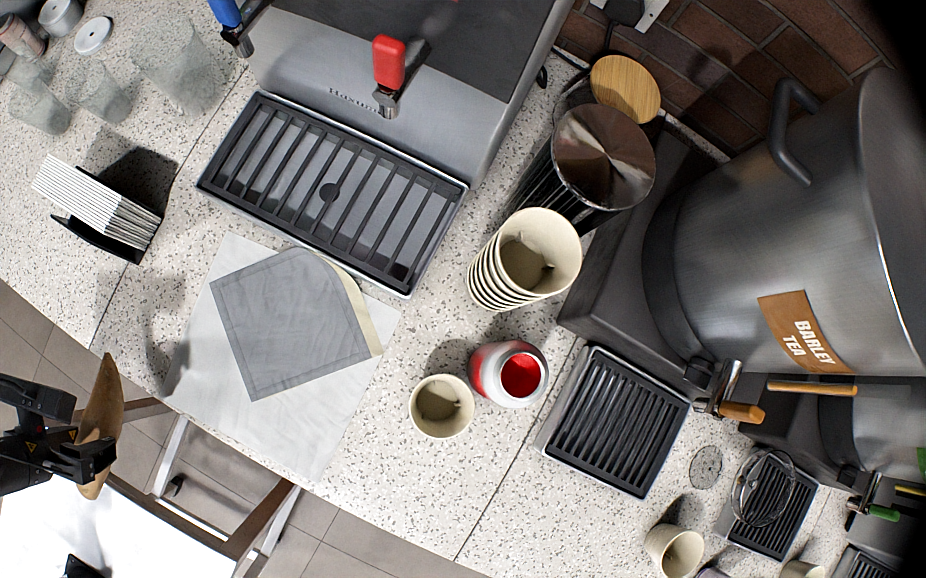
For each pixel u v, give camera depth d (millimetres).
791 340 311
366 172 634
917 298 179
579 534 637
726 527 601
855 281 218
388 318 661
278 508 867
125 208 570
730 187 365
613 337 555
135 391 1547
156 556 597
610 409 645
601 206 408
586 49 692
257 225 672
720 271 377
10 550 593
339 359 655
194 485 1523
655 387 612
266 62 561
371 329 659
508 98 394
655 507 639
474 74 384
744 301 352
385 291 644
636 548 634
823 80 421
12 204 679
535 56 328
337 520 1514
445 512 642
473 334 660
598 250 610
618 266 536
